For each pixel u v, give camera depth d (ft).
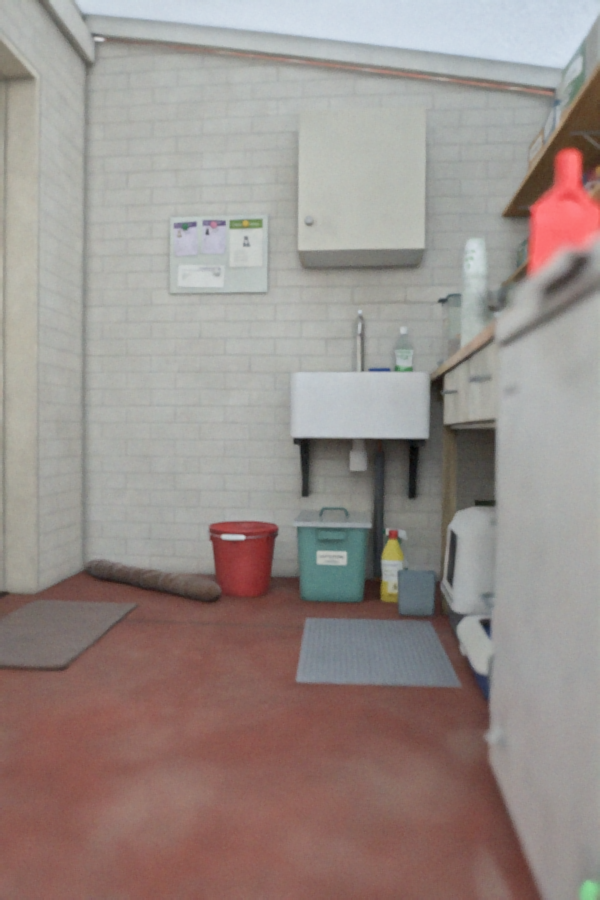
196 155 9.541
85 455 9.824
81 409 9.728
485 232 9.160
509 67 8.904
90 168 9.706
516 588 3.352
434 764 4.138
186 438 9.663
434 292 9.252
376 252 8.626
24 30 7.852
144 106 9.600
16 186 8.250
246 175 9.476
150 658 6.056
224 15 8.995
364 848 3.279
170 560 9.734
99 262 9.728
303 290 9.436
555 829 2.606
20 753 4.213
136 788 3.821
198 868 3.112
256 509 9.585
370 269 9.333
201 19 9.181
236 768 4.071
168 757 4.199
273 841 3.332
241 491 9.601
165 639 6.621
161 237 9.624
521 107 9.066
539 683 2.893
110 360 9.748
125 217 9.671
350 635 6.773
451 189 9.191
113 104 9.646
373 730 4.618
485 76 8.939
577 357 2.445
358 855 3.223
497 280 9.161
